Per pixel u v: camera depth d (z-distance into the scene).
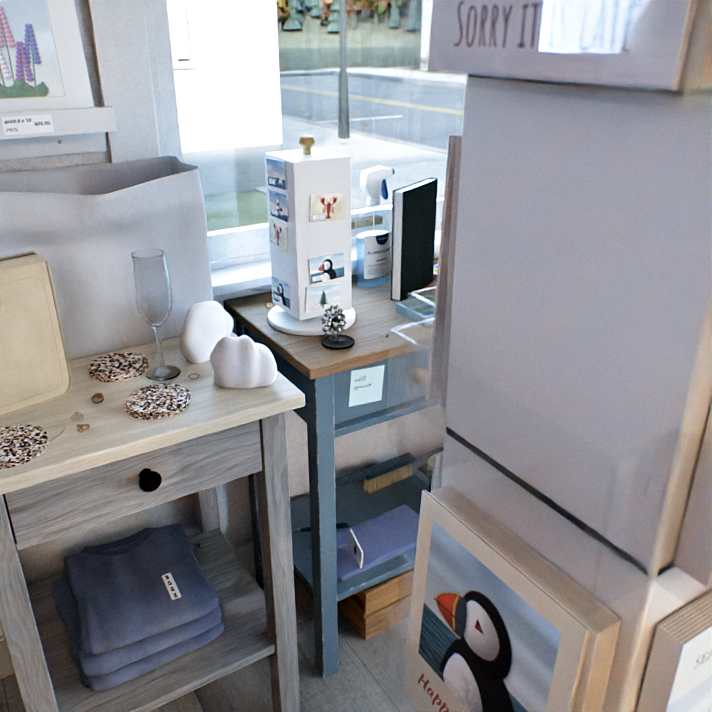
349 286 1.398
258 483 1.245
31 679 1.104
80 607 1.326
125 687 1.289
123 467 1.060
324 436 1.340
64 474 0.982
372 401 1.402
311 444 1.359
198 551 1.623
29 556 1.545
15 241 1.142
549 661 0.298
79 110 1.178
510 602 0.314
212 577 1.546
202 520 1.669
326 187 1.291
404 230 1.475
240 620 1.434
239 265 1.605
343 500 1.845
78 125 1.185
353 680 1.599
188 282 1.323
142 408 1.092
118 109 1.297
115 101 1.289
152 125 1.339
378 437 1.979
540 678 0.305
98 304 1.244
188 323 1.232
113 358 1.255
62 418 1.084
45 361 1.110
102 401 1.132
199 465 1.131
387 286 1.629
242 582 1.532
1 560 1.006
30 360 1.092
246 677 1.607
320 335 1.372
